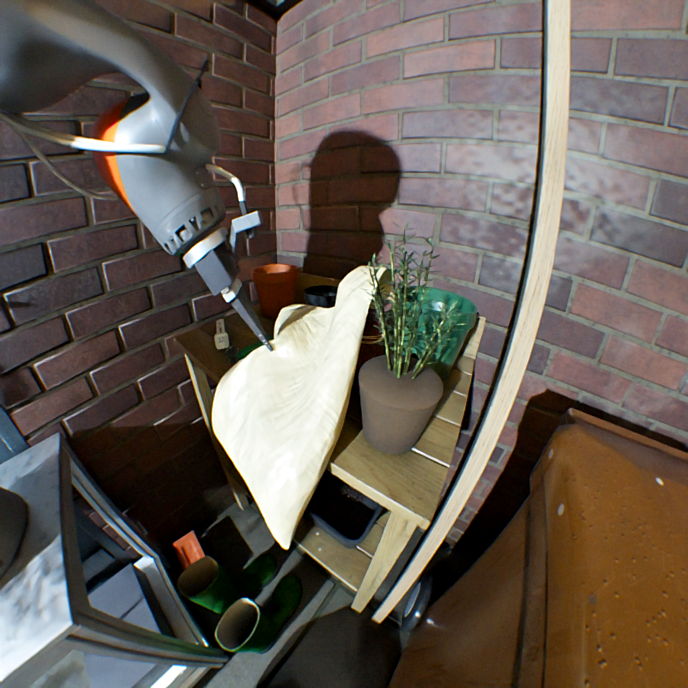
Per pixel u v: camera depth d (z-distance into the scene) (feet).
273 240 2.667
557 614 0.307
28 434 0.975
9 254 0.725
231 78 1.522
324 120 1.788
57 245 0.976
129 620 1.174
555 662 0.231
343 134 1.749
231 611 1.340
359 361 1.249
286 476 0.859
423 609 1.658
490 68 0.928
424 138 1.410
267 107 1.947
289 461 0.875
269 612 1.658
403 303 0.759
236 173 1.990
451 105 1.195
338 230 2.162
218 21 1.158
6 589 0.361
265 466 0.902
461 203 1.443
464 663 0.605
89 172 1.000
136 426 1.802
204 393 2.193
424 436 1.075
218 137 0.707
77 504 1.319
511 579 0.666
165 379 1.986
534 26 0.648
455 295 1.537
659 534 0.256
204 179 0.745
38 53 0.197
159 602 1.565
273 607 1.866
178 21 0.953
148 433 1.916
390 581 2.358
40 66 0.218
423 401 0.822
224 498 3.039
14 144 0.565
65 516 0.767
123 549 1.758
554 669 0.222
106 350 1.459
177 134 0.551
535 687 0.236
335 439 0.925
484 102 1.060
